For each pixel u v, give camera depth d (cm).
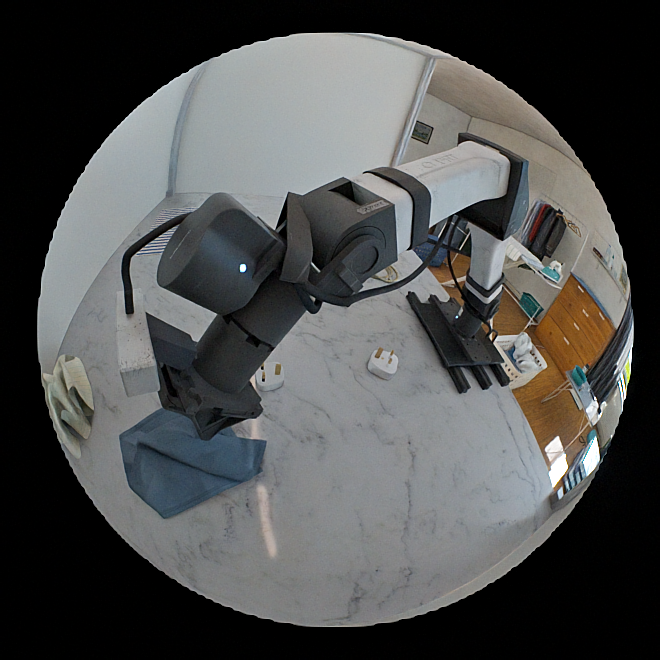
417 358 53.7
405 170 20.1
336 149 96.4
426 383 49.3
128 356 12.4
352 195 21.5
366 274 20.0
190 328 44.4
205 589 14.5
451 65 133.8
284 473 31.3
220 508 25.3
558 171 217.7
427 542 26.9
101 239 44.8
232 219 13.8
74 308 36.1
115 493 19.8
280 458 32.7
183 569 16.1
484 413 46.8
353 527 27.6
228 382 20.6
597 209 162.6
